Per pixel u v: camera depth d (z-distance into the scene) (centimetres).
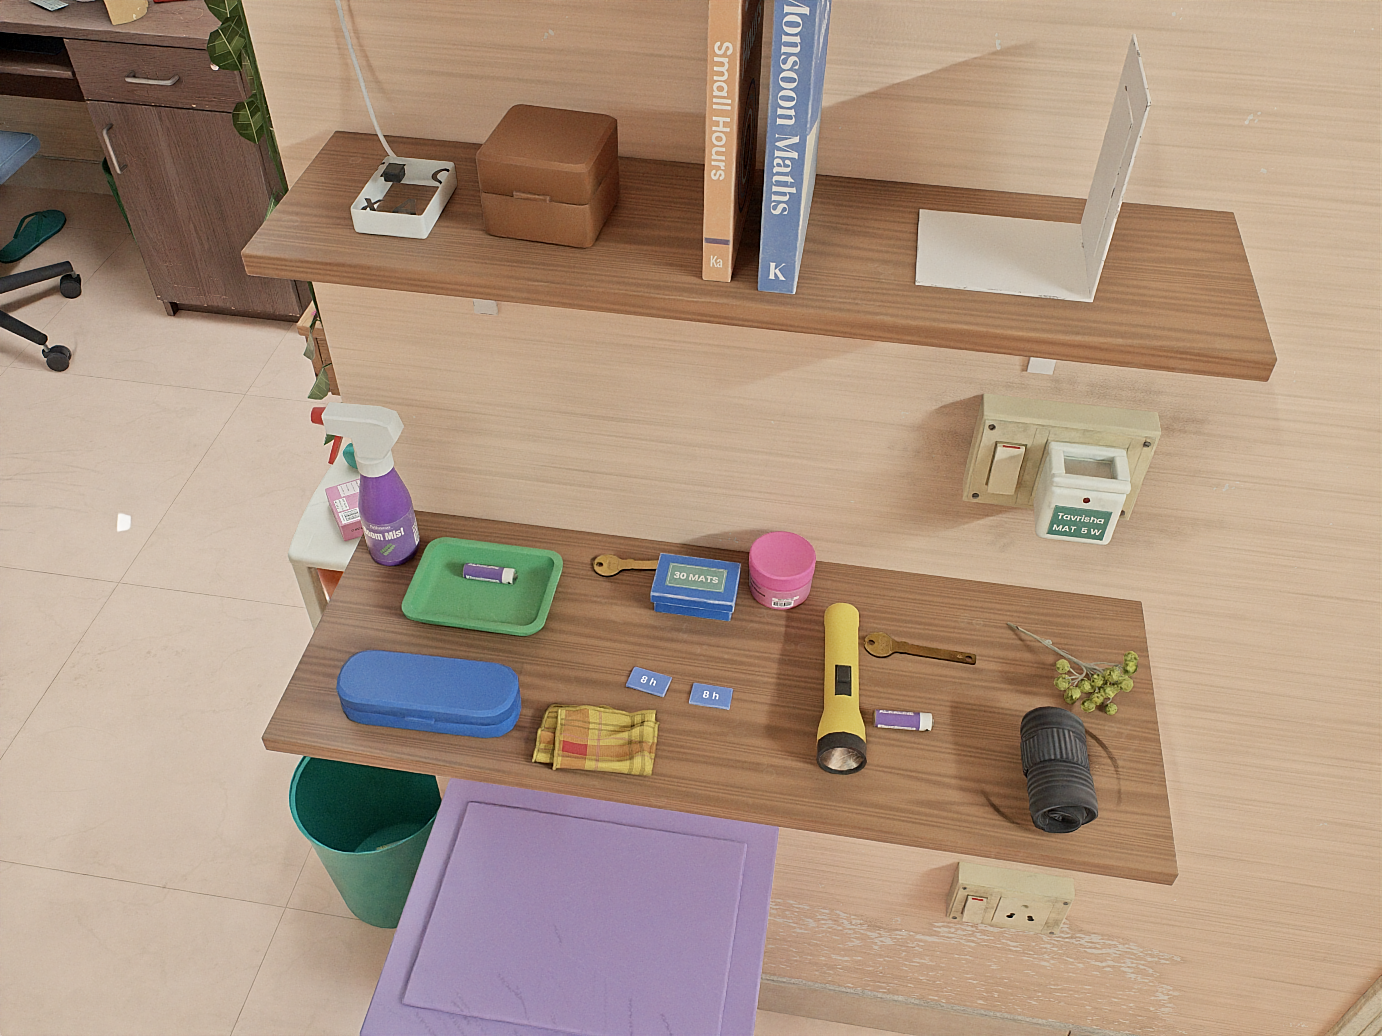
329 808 191.8
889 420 101.1
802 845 150.6
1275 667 114.4
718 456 107.1
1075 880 146.0
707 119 68.9
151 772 212.8
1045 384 96.0
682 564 109.4
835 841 148.7
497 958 131.6
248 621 237.5
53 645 232.8
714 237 74.2
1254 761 124.7
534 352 102.2
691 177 85.7
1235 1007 161.5
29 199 348.8
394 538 110.3
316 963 188.6
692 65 82.3
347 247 78.9
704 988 129.5
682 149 86.8
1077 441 95.8
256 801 208.9
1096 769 98.0
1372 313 87.0
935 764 98.1
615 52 82.5
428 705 97.4
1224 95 77.9
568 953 132.1
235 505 260.5
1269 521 102.0
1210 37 75.6
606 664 105.1
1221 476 99.5
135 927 192.5
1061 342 73.0
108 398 285.6
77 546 251.4
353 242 79.3
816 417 102.1
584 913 135.4
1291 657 113.1
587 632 107.6
